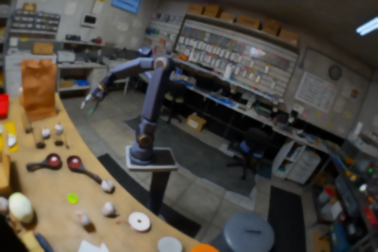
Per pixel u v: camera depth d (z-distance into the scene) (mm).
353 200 820
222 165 2272
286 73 2630
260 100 2862
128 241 283
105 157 1457
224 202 1530
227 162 2392
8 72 633
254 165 2413
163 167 644
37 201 159
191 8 2910
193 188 1621
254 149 2027
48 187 254
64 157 444
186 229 1027
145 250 277
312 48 2402
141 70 591
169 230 404
